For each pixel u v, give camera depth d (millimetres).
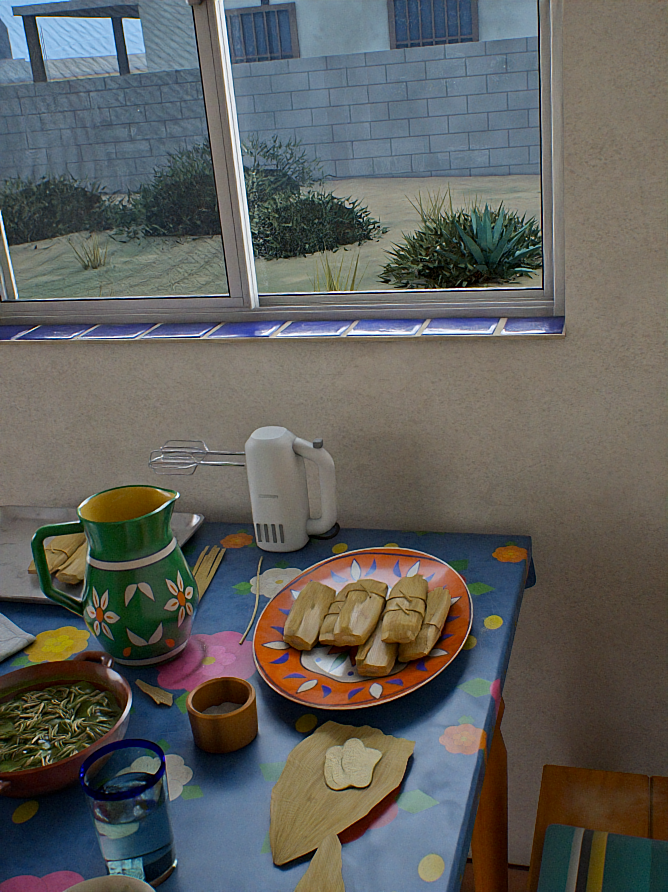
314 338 1526
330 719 1139
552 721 1678
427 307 1566
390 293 1601
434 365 1503
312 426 1595
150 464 1550
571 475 1509
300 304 1644
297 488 1497
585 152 1337
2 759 1059
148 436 1683
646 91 1291
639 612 1562
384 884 910
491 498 1558
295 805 1009
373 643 1218
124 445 1703
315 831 974
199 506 1708
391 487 1597
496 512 1564
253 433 1503
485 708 1133
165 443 1590
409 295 1593
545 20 1396
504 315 1534
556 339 1440
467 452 1540
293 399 1586
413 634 1201
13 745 1081
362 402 1557
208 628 1344
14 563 1570
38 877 955
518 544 1486
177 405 1647
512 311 1529
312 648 1265
